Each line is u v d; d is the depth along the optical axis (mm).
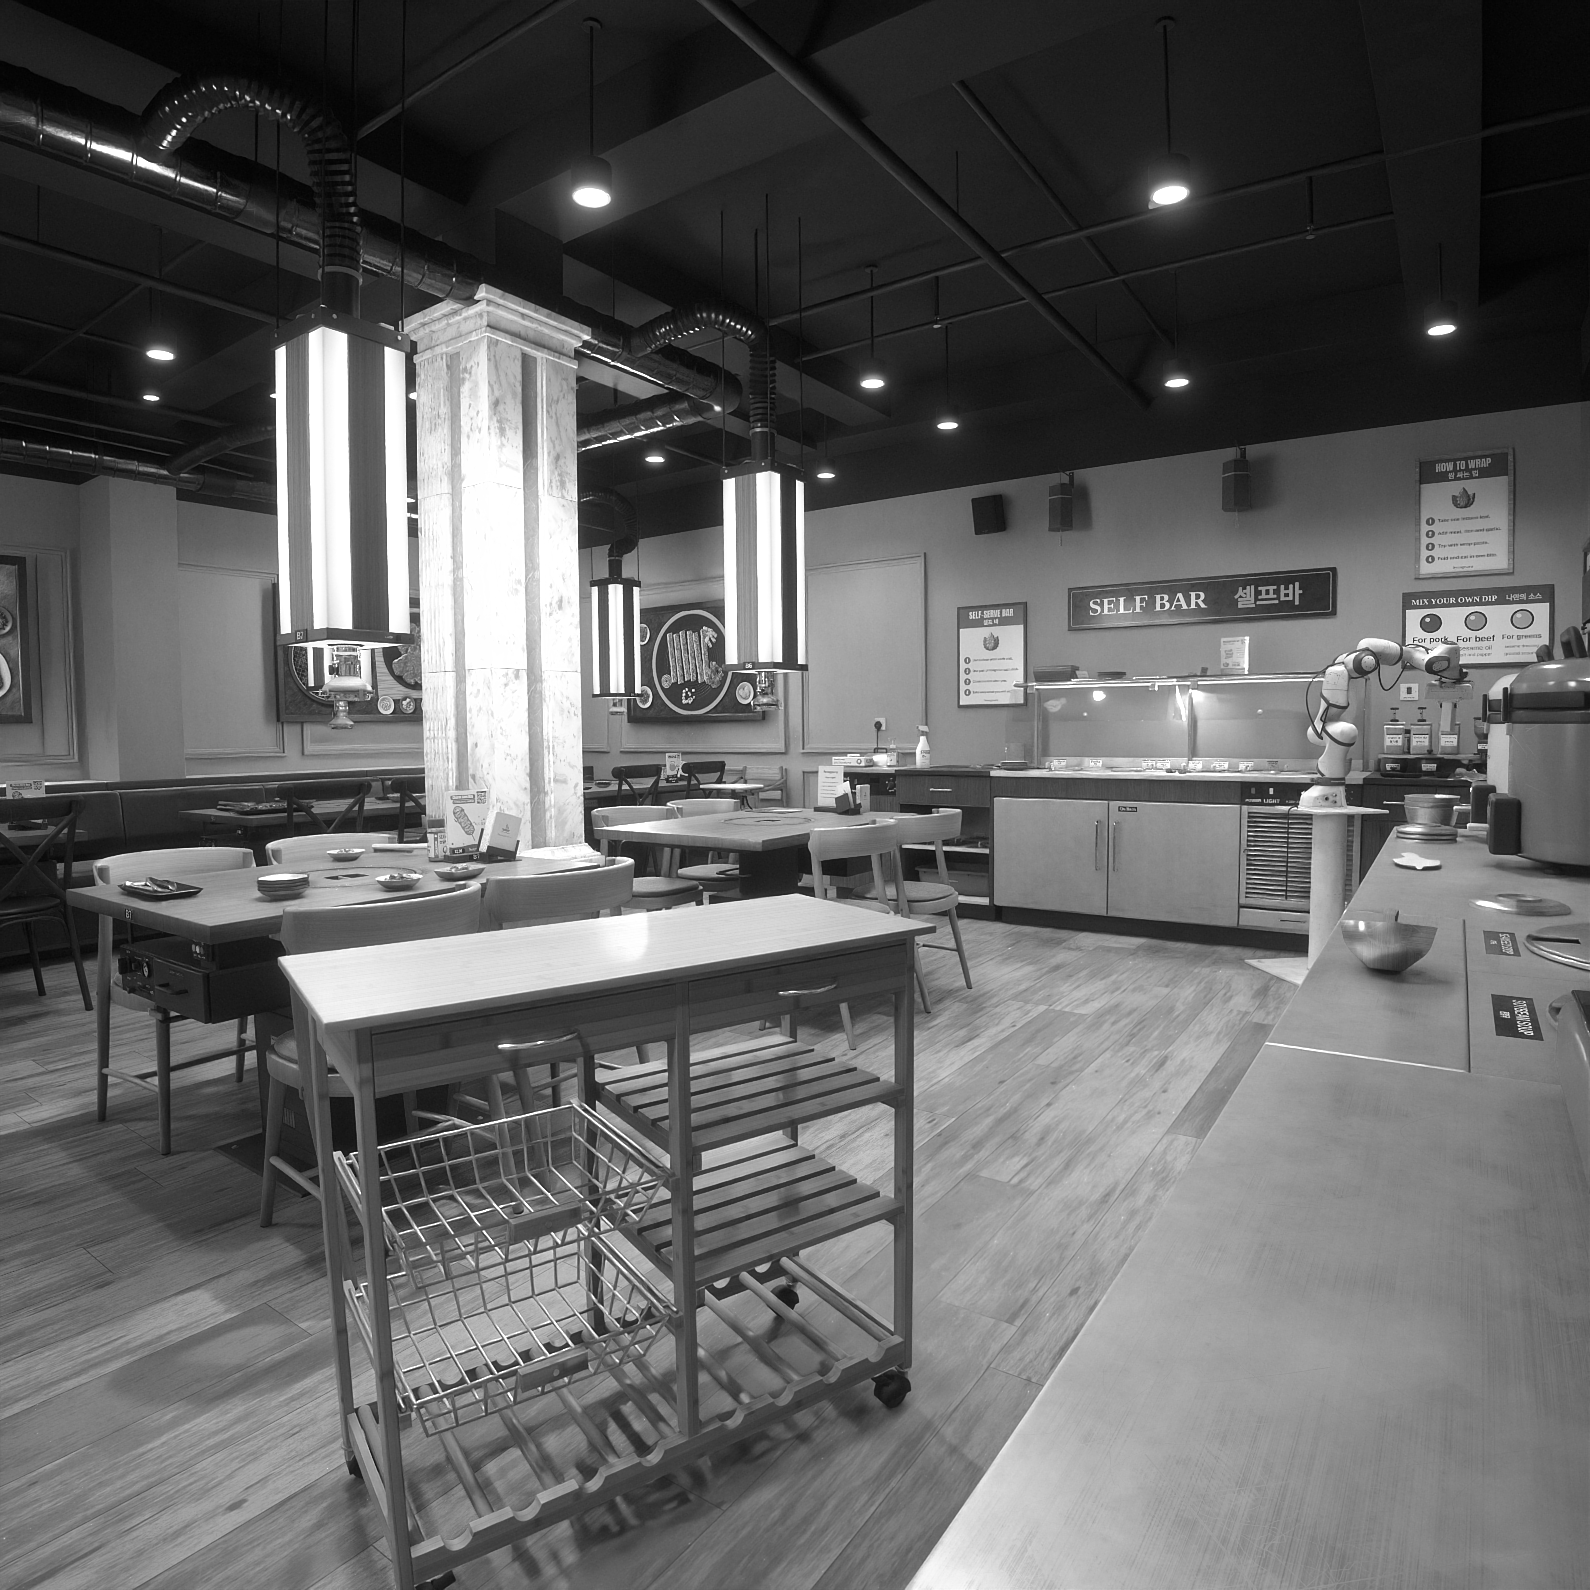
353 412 2496
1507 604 4722
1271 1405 315
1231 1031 3575
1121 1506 274
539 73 3084
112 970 4636
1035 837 5481
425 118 3300
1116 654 5887
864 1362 1540
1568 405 4517
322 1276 1990
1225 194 3509
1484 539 4763
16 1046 3455
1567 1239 407
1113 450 5813
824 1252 2099
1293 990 4107
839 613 6984
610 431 5031
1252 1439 299
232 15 2724
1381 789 4490
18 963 4747
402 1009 1101
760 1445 1508
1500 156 3466
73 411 5723
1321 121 3319
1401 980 850
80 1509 1326
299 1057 1970
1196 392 5518
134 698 5672
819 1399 1491
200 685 6438
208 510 6430
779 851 4104
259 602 6748
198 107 2316
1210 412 5483
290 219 2800
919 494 6567
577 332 3702
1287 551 5306
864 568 6839
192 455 5340
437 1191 2386
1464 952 950
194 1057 3372
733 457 6962
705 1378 1676
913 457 6574
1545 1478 272
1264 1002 3940
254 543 6700
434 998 1148
